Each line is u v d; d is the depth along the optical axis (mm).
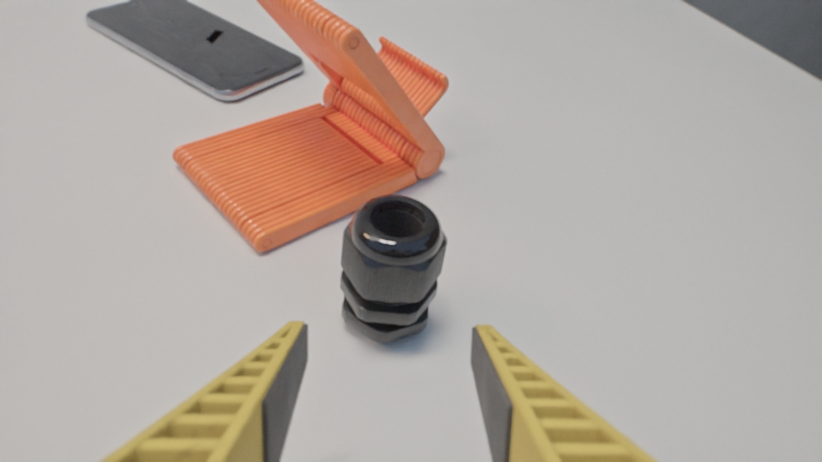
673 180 328
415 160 286
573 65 423
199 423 90
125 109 312
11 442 177
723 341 243
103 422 184
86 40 361
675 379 225
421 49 412
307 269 243
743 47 490
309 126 303
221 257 242
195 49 354
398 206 205
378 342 220
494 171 313
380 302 203
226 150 279
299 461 183
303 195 262
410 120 262
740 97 418
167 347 207
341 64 239
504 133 342
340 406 199
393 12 454
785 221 312
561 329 236
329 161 282
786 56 1389
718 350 239
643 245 282
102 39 364
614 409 211
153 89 330
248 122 318
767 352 241
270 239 244
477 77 391
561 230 283
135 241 243
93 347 204
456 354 221
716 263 279
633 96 399
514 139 339
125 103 316
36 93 312
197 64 341
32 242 235
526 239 275
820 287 276
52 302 215
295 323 145
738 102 412
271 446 104
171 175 277
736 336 246
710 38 496
